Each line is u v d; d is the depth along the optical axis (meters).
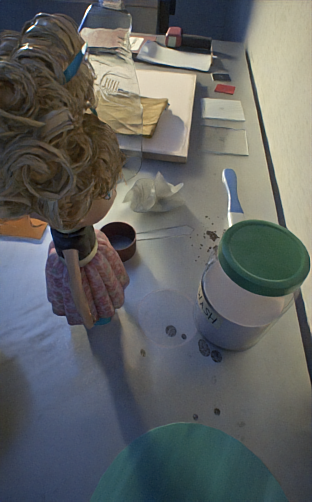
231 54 0.935
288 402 0.276
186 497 0.226
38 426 0.254
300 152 0.428
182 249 0.393
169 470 0.236
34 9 1.371
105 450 0.245
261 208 0.455
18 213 0.135
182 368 0.292
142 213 0.436
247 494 0.229
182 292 0.349
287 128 0.497
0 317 0.318
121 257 0.365
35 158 0.101
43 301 0.333
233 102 0.695
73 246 0.202
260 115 0.695
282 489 0.234
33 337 0.305
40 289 0.343
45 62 0.112
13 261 0.368
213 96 0.719
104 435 0.252
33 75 0.102
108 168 0.162
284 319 0.332
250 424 0.263
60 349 0.299
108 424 0.258
